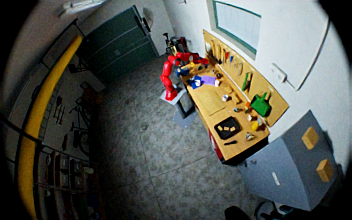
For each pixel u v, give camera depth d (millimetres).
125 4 2380
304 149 454
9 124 174
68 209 1299
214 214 1654
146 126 2944
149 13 2880
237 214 1526
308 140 431
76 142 2326
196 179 2078
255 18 750
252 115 1466
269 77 905
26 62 350
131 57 3902
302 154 448
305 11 229
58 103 2431
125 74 4315
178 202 1936
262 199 1506
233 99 1619
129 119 3207
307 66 441
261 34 722
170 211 1874
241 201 1632
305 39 356
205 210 1738
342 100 215
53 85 637
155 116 3010
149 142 2715
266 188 908
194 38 2294
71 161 2056
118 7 2371
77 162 2287
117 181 2432
